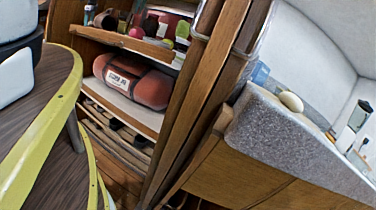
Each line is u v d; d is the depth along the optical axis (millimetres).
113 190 659
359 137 243
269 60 619
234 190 249
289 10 440
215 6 181
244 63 209
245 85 225
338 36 278
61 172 165
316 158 137
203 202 574
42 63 106
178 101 282
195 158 244
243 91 221
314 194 173
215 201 291
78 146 217
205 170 250
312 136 132
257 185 221
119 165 844
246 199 251
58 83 93
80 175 189
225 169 231
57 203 108
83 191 165
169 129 323
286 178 190
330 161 124
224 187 255
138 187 759
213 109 262
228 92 240
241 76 224
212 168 241
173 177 409
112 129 795
